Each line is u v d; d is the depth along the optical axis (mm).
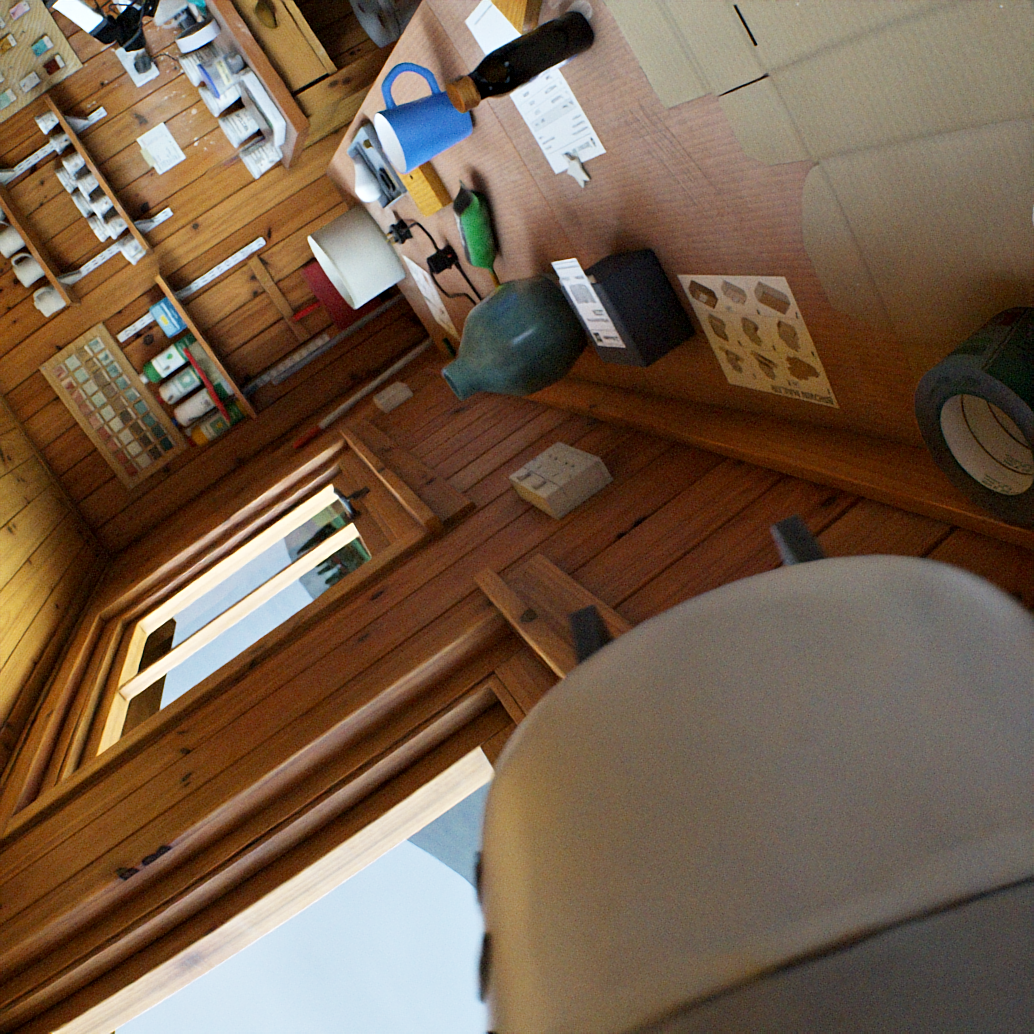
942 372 488
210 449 2893
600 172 882
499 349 1149
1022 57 365
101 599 2301
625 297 897
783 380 827
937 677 70
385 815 791
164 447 2824
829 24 471
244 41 2104
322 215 2838
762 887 59
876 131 501
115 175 2594
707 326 898
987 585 87
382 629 1035
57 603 2168
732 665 80
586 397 1314
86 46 2459
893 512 664
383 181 1660
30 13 2357
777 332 780
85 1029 742
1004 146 417
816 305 697
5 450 2413
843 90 501
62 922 810
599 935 65
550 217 1081
